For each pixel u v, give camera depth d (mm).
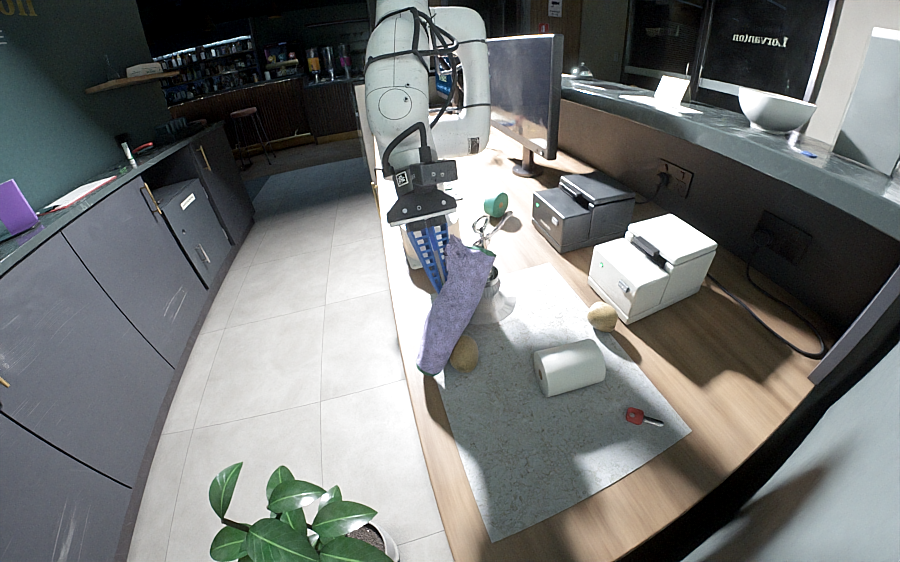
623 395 390
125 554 454
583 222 635
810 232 488
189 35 3906
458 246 370
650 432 343
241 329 1340
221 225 1712
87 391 549
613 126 963
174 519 601
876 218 265
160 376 891
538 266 627
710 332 476
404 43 322
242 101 3577
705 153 680
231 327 1343
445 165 321
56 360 474
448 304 381
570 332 486
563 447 334
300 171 3282
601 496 284
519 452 329
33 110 597
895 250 348
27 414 345
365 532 619
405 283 580
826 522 105
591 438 342
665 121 548
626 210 671
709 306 527
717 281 576
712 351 443
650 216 811
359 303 1556
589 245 681
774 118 443
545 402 385
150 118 1374
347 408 1067
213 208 1637
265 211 2446
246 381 1102
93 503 426
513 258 651
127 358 751
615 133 963
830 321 469
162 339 964
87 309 627
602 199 625
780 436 537
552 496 286
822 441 243
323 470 858
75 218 626
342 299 1574
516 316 515
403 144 356
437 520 770
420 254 393
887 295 267
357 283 1688
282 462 854
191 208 1376
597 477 302
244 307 1471
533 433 349
